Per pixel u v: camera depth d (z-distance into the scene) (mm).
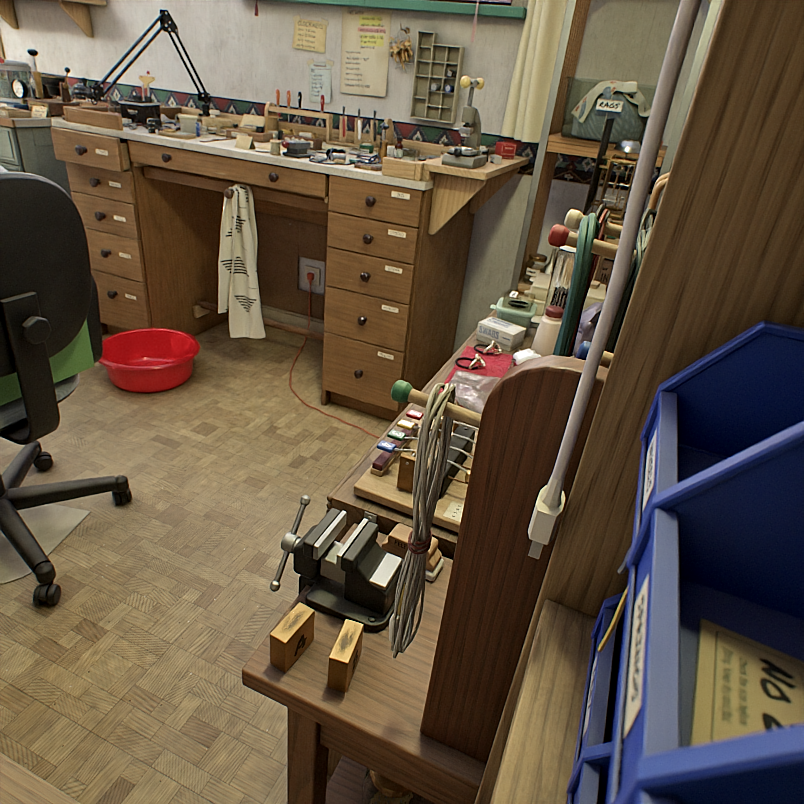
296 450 2049
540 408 346
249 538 1649
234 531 1668
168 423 2119
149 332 2488
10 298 1098
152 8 2573
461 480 770
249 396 2346
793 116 208
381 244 1917
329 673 554
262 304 3024
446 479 771
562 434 347
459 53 2120
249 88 2553
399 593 452
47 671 1244
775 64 204
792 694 144
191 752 1129
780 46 201
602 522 310
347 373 2198
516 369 351
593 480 302
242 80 2550
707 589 179
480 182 1779
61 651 1288
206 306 2735
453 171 1738
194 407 2232
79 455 1904
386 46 2254
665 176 736
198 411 2210
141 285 2429
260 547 1623
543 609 340
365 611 637
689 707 143
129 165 2211
